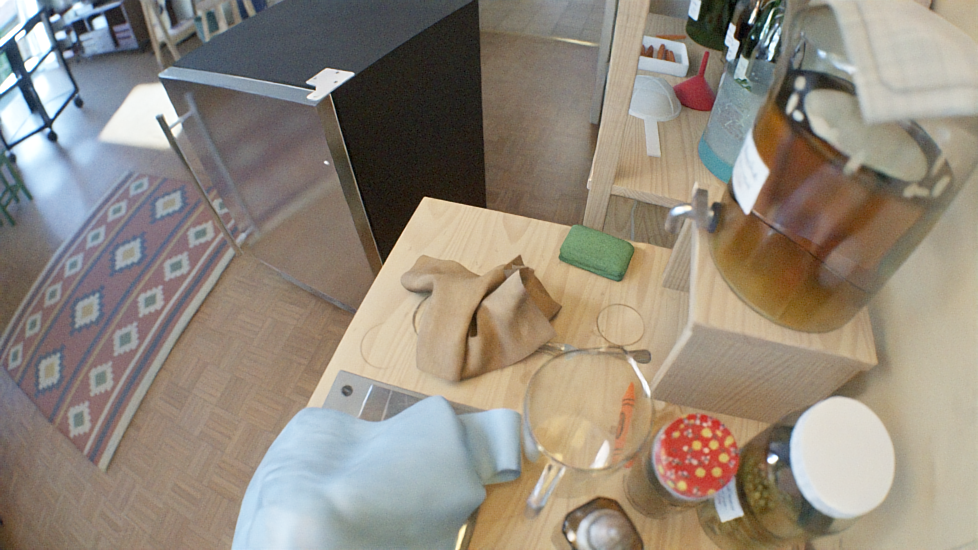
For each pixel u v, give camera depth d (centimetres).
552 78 244.0
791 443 27.8
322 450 38.2
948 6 26.5
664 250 63.1
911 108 17.7
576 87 237.8
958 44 15.5
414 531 34.3
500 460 40.5
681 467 32.1
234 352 134.6
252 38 90.4
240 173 99.3
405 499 33.8
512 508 41.7
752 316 35.7
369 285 110.7
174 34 278.7
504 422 42.7
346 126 77.5
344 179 83.0
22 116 286.7
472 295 49.6
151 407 119.8
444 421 40.9
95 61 338.1
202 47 90.7
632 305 57.2
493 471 41.4
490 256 62.1
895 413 31.9
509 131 209.4
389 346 53.2
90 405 116.4
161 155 207.5
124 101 258.5
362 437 42.3
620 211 110.6
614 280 59.3
